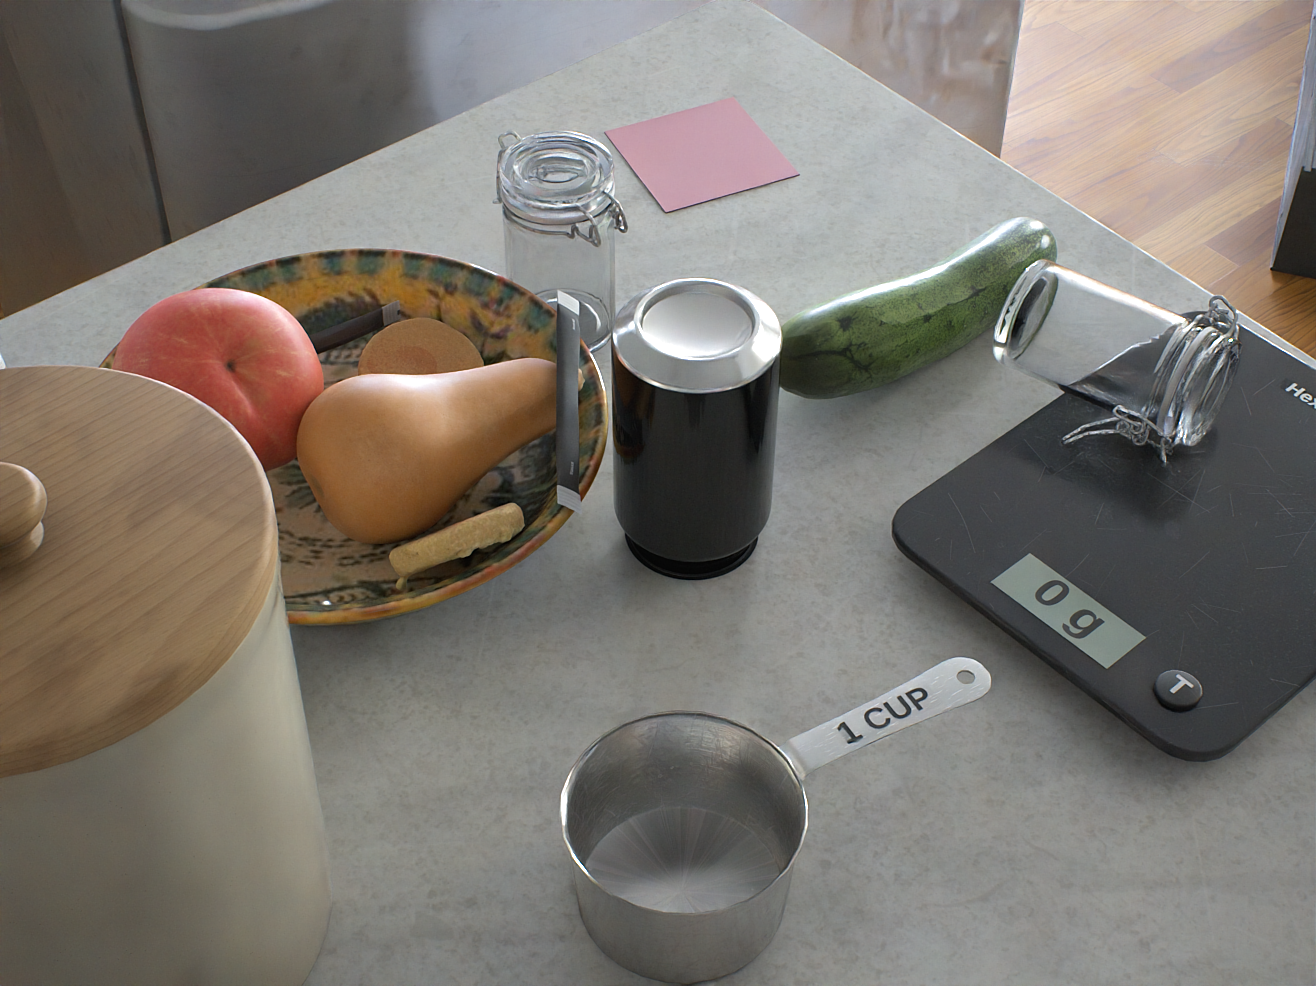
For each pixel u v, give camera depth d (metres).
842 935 0.701
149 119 1.241
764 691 0.777
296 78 1.214
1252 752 0.759
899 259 0.966
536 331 0.855
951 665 0.720
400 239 0.974
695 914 0.645
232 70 1.192
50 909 0.567
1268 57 2.725
